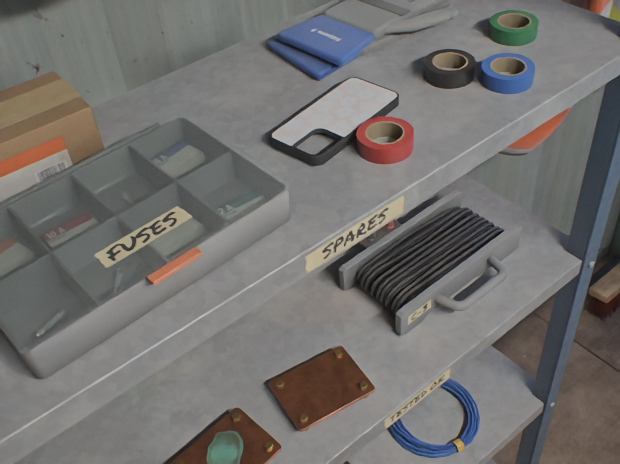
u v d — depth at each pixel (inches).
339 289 44.47
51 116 28.41
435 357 40.15
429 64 33.24
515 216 48.05
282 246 26.18
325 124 30.82
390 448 53.48
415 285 41.88
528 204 71.96
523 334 85.72
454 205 47.70
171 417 38.62
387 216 28.09
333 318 42.80
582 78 32.78
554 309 48.97
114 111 33.80
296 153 29.72
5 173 27.98
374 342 41.25
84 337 22.75
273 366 40.56
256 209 25.48
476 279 44.19
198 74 35.70
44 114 28.56
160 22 35.27
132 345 23.33
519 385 56.61
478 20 37.53
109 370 22.65
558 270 44.21
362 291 44.20
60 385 22.38
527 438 59.61
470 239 44.44
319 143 30.66
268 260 25.71
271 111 32.76
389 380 39.27
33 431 21.69
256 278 25.10
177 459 35.96
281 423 37.82
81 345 22.82
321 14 39.42
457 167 29.62
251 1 39.74
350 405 37.72
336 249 27.01
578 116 70.79
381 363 40.14
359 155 29.82
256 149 30.69
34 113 28.64
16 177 28.36
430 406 55.85
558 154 73.70
